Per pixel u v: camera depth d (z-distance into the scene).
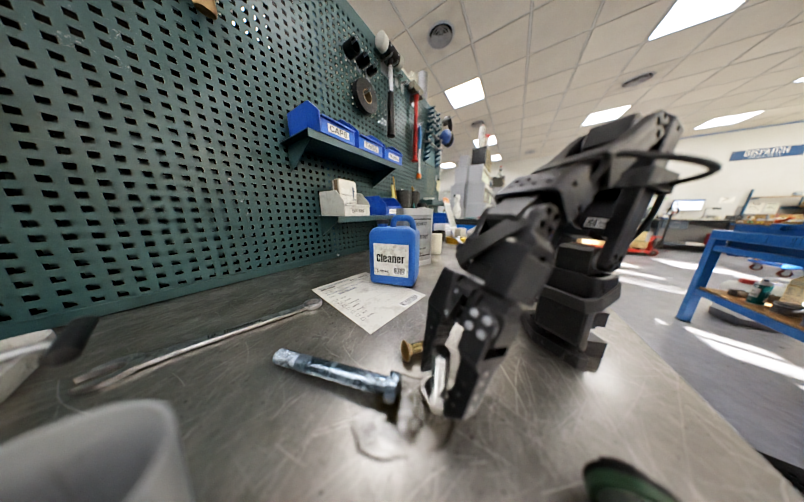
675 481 0.105
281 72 0.433
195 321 0.257
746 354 1.251
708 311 1.759
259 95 0.388
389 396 0.138
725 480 0.106
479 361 0.104
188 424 0.133
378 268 0.382
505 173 6.909
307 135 0.383
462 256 0.138
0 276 0.210
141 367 0.178
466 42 2.042
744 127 4.018
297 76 0.445
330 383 0.165
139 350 0.203
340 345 0.212
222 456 0.115
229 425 0.132
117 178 0.264
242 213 0.390
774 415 0.872
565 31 1.914
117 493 0.068
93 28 0.236
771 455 0.727
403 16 1.775
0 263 0.209
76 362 0.187
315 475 0.107
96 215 0.254
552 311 0.192
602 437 0.126
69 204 0.238
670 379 0.170
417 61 2.301
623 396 0.154
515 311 0.114
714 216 4.429
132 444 0.067
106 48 0.245
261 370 0.178
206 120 0.329
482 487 0.103
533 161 6.346
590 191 0.116
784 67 2.372
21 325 0.223
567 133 4.355
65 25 0.222
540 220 0.107
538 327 0.227
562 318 0.183
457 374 0.121
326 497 0.099
